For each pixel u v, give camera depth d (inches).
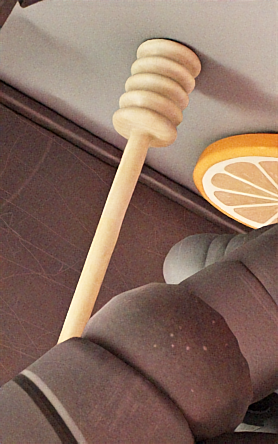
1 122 11.98
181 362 3.50
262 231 5.76
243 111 10.09
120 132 9.56
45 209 12.36
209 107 10.31
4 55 10.98
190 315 3.55
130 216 12.96
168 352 3.49
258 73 9.14
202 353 3.51
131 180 9.22
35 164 12.24
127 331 3.57
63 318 12.61
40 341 12.47
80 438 3.25
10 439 3.30
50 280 12.47
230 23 8.42
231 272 3.70
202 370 3.51
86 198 12.62
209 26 8.60
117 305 3.74
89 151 12.55
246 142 10.45
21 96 11.86
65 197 12.48
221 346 3.53
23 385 3.56
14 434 3.32
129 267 13.02
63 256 12.53
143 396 3.38
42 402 3.40
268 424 6.22
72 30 9.71
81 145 12.44
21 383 3.59
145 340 3.52
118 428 3.29
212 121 10.64
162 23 8.87
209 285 3.68
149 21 8.93
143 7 8.71
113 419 3.31
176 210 13.30
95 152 12.50
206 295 3.66
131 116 9.09
